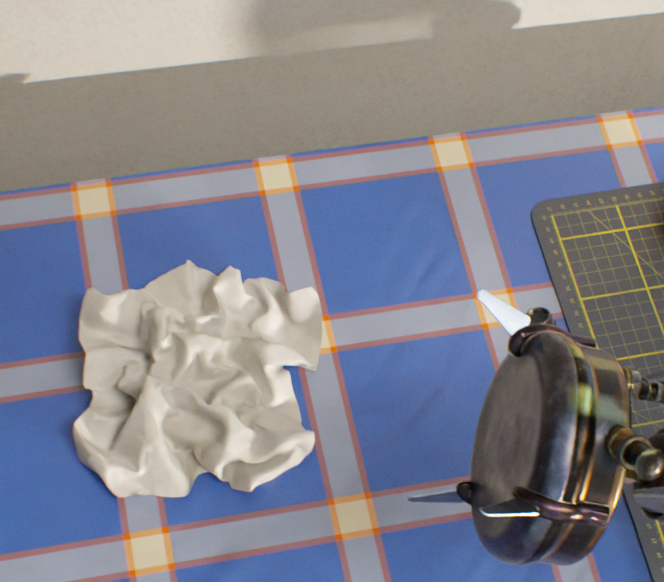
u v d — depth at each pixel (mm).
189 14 942
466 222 935
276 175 940
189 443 832
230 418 816
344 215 930
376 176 946
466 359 888
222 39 975
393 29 1003
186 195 928
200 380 857
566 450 558
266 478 829
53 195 920
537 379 584
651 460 541
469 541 833
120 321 859
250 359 857
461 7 994
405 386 876
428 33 1015
